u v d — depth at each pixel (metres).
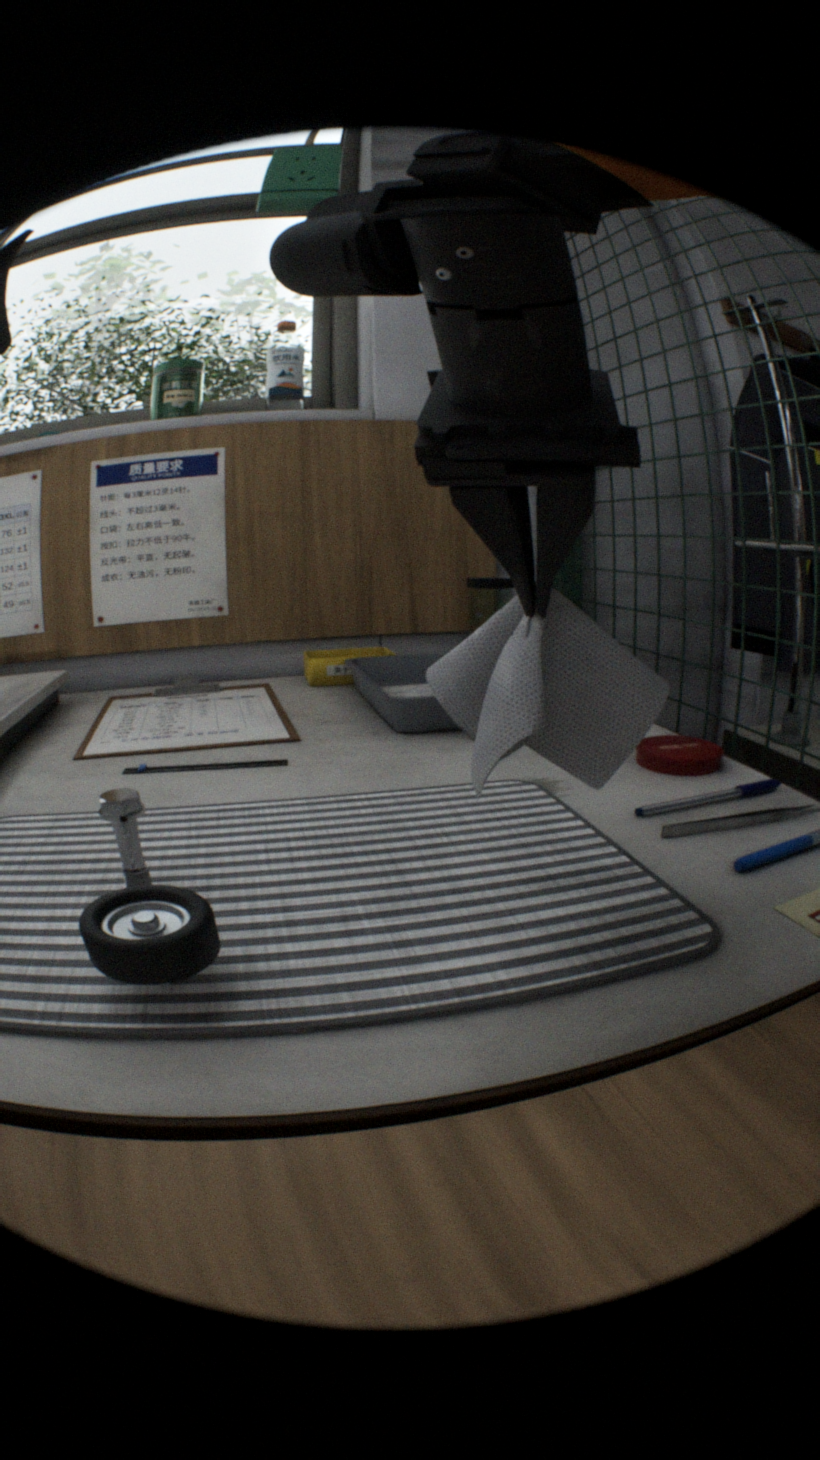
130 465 0.915
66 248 0.843
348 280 0.201
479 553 1.076
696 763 0.551
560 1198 0.123
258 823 0.474
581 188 0.138
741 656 0.695
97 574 0.958
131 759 0.639
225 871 0.399
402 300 0.918
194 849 0.430
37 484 0.887
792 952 0.280
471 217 0.141
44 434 0.897
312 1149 0.150
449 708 0.345
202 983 0.283
